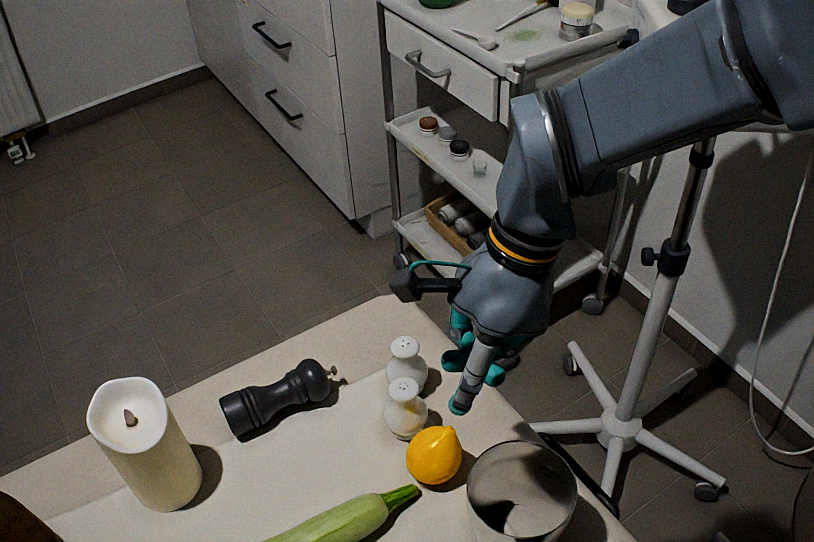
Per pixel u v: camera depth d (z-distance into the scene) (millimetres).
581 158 429
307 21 1630
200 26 2545
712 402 1594
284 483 737
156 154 2466
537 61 1170
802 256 1287
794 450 1477
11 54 2211
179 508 715
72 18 2389
